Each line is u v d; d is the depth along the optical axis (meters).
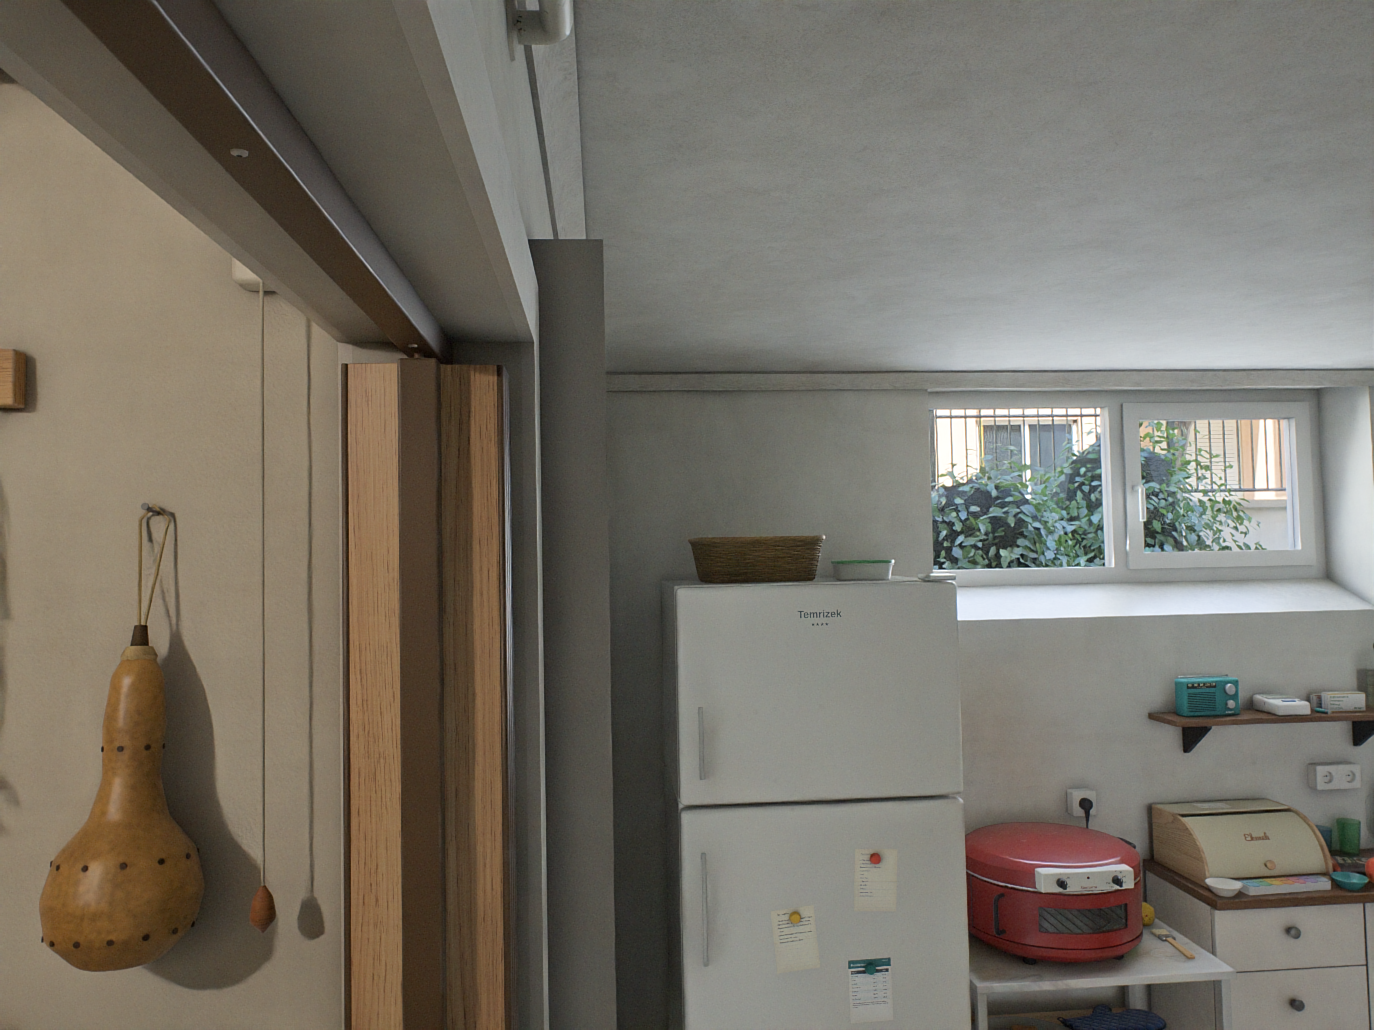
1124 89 1.260
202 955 0.893
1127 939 2.691
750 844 2.432
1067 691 3.238
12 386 0.880
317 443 0.922
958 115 1.325
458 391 0.843
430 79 0.416
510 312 0.811
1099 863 2.696
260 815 0.903
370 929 0.811
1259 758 3.284
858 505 3.206
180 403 0.913
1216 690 3.165
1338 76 1.238
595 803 1.017
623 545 3.136
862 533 3.203
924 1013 2.451
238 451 0.915
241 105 0.379
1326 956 2.878
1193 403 3.555
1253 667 3.296
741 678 2.448
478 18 0.625
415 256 0.657
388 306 0.673
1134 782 3.243
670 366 3.032
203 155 0.489
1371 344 2.921
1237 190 1.628
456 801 0.828
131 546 0.904
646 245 1.849
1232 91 1.272
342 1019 0.882
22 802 0.886
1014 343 2.799
